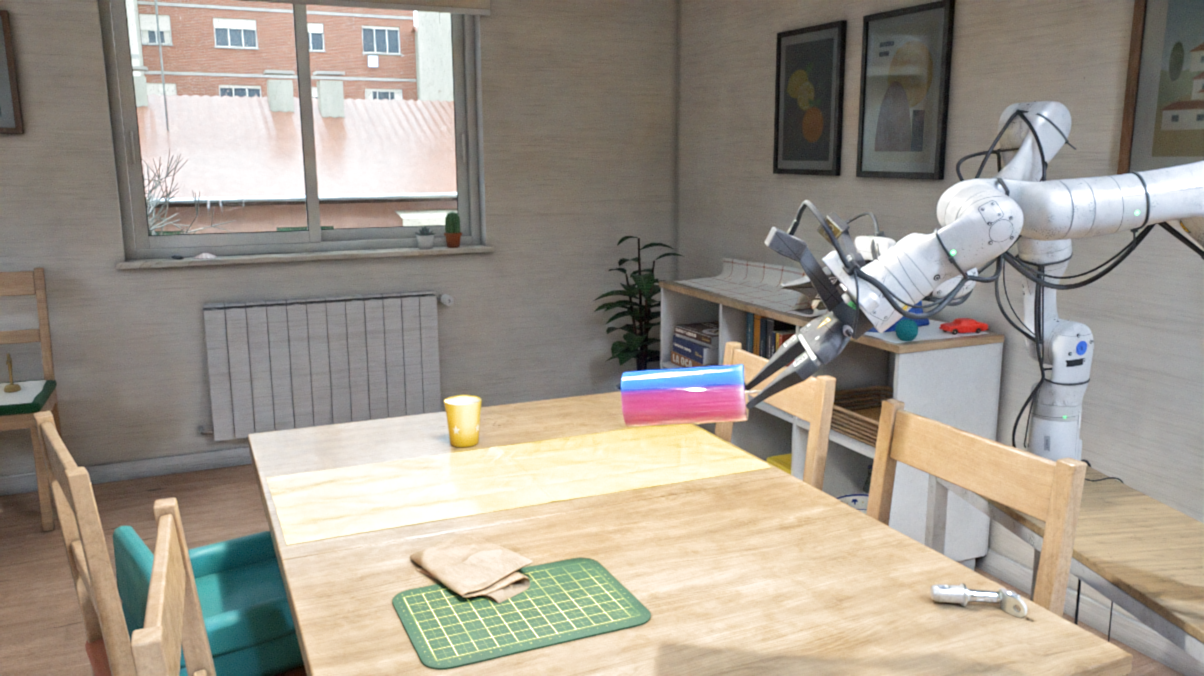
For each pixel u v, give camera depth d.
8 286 3.649
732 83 4.271
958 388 2.915
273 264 4.103
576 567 1.384
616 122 4.630
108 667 1.655
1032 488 1.439
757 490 1.700
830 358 1.094
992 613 1.252
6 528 3.500
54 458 1.542
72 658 2.606
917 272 1.102
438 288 4.414
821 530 1.522
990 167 2.967
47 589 3.014
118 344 3.914
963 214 1.080
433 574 1.347
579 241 4.659
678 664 1.129
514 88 4.397
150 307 3.938
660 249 4.847
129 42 3.833
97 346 3.885
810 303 3.309
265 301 4.037
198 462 4.108
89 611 1.734
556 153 4.533
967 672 1.112
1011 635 1.196
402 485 1.729
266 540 1.871
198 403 4.078
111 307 3.881
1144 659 2.583
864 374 3.395
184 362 4.027
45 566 3.179
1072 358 1.820
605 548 1.455
